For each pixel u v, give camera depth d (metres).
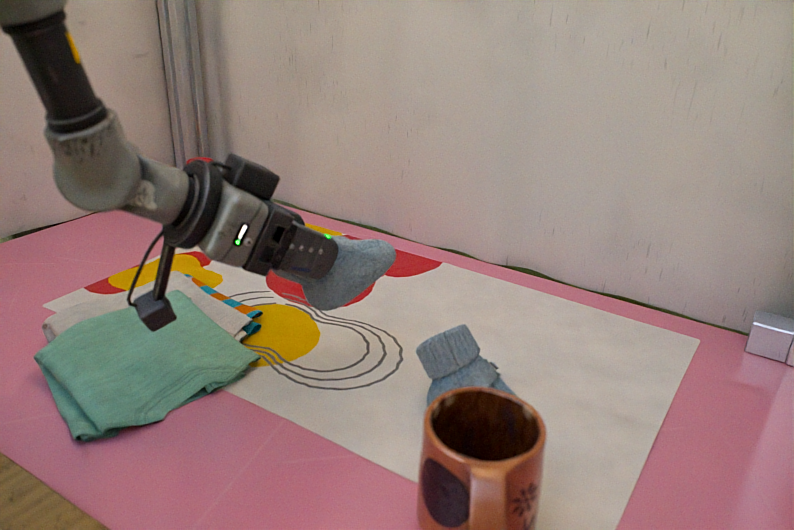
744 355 0.696
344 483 0.511
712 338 0.725
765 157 0.667
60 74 0.403
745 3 0.630
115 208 0.451
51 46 0.393
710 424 0.590
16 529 0.445
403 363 0.660
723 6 0.640
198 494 0.496
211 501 0.490
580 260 0.815
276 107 1.007
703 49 0.663
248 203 0.484
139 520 0.471
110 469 0.516
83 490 0.495
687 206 0.726
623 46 0.703
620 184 0.758
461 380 0.557
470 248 0.899
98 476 0.509
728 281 0.729
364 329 0.714
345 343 0.689
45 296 0.762
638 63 0.702
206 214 0.482
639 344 0.707
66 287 0.783
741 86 0.656
